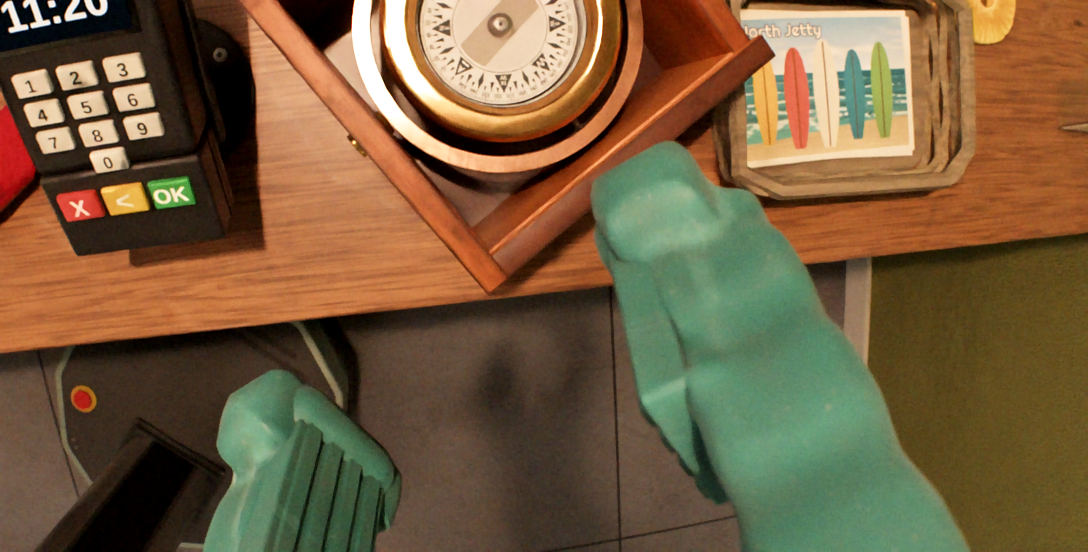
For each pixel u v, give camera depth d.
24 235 0.369
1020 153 0.477
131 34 0.242
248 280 0.401
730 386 0.064
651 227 0.084
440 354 1.383
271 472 0.100
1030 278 0.974
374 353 1.359
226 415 0.107
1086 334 0.867
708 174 0.436
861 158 0.447
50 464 1.287
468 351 1.392
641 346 0.074
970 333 1.130
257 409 0.104
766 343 0.065
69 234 0.300
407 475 1.428
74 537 0.738
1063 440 0.920
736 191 0.088
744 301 0.072
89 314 0.387
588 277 0.437
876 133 0.439
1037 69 0.464
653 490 1.537
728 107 0.383
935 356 1.234
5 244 0.368
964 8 0.390
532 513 1.497
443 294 0.423
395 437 1.405
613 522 1.538
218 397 1.064
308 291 0.409
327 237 0.404
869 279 1.423
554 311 1.404
